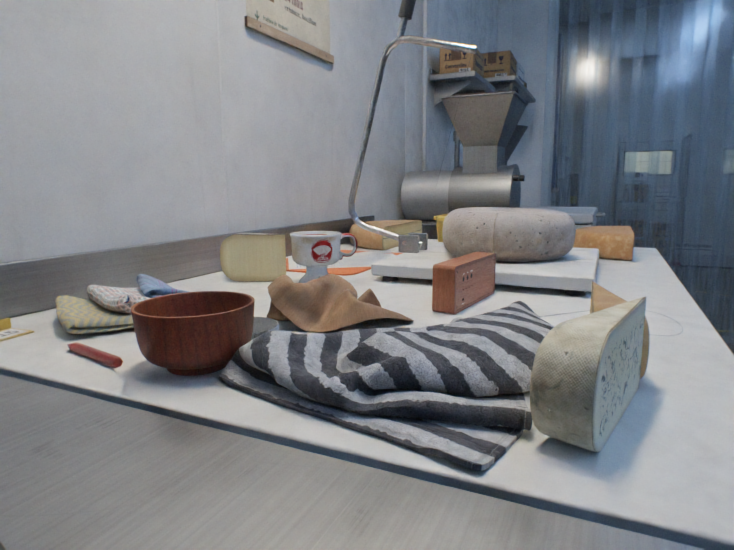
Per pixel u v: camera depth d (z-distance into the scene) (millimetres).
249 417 410
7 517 286
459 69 2353
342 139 1664
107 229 900
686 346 581
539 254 960
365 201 1849
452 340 471
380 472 330
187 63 1044
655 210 6346
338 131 1636
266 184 1310
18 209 761
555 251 973
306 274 974
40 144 785
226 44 1145
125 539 268
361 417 395
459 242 1005
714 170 6262
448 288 729
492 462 336
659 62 6419
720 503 294
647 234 6594
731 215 6216
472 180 1923
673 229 5840
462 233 995
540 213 981
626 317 380
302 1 1402
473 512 288
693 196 6356
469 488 322
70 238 839
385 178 2001
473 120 1871
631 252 1214
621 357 378
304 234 1008
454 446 352
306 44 1418
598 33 6465
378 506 294
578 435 334
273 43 1300
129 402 450
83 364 535
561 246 976
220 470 333
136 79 935
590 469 331
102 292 713
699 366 517
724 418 401
